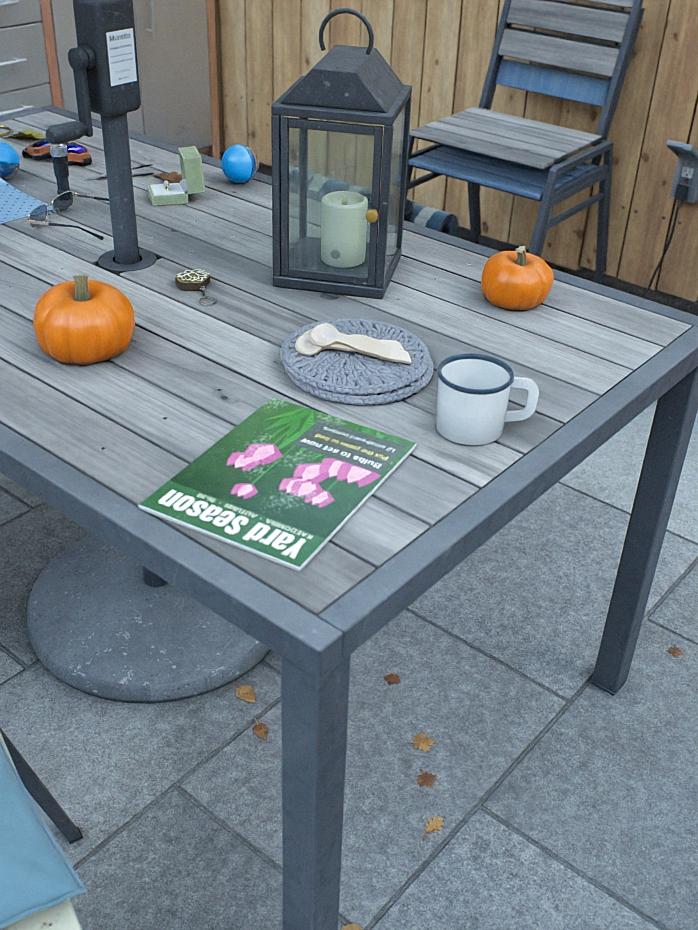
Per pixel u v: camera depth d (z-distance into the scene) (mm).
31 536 2220
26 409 1246
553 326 1480
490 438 1210
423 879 1567
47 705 1829
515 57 3080
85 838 1607
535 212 3448
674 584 2164
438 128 2965
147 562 1062
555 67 3185
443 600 2093
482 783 1719
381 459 1172
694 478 2487
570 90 3027
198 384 1309
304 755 1030
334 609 970
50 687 1864
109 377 1318
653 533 1677
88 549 2099
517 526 2306
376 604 979
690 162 2988
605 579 2164
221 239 1706
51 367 1334
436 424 1233
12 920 979
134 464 1157
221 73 4117
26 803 1081
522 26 3199
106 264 1604
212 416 1248
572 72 3137
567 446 1218
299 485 1125
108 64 1423
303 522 1071
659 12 2914
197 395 1287
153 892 1535
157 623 1911
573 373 1366
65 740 1765
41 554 2172
